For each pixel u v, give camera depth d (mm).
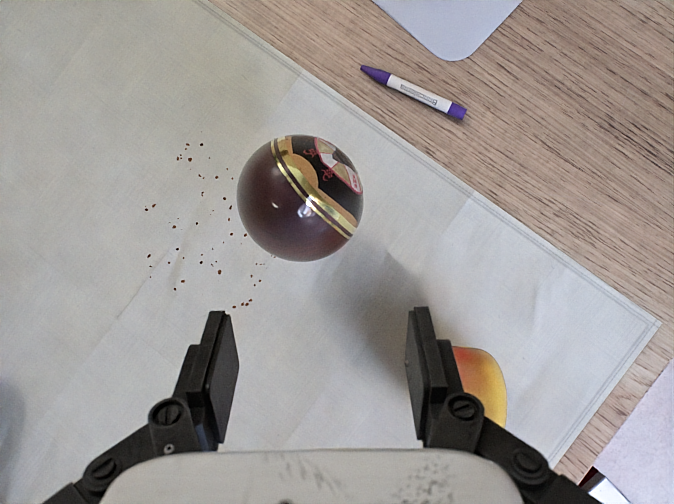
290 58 396
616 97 373
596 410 360
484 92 381
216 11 402
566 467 360
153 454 144
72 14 412
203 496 113
